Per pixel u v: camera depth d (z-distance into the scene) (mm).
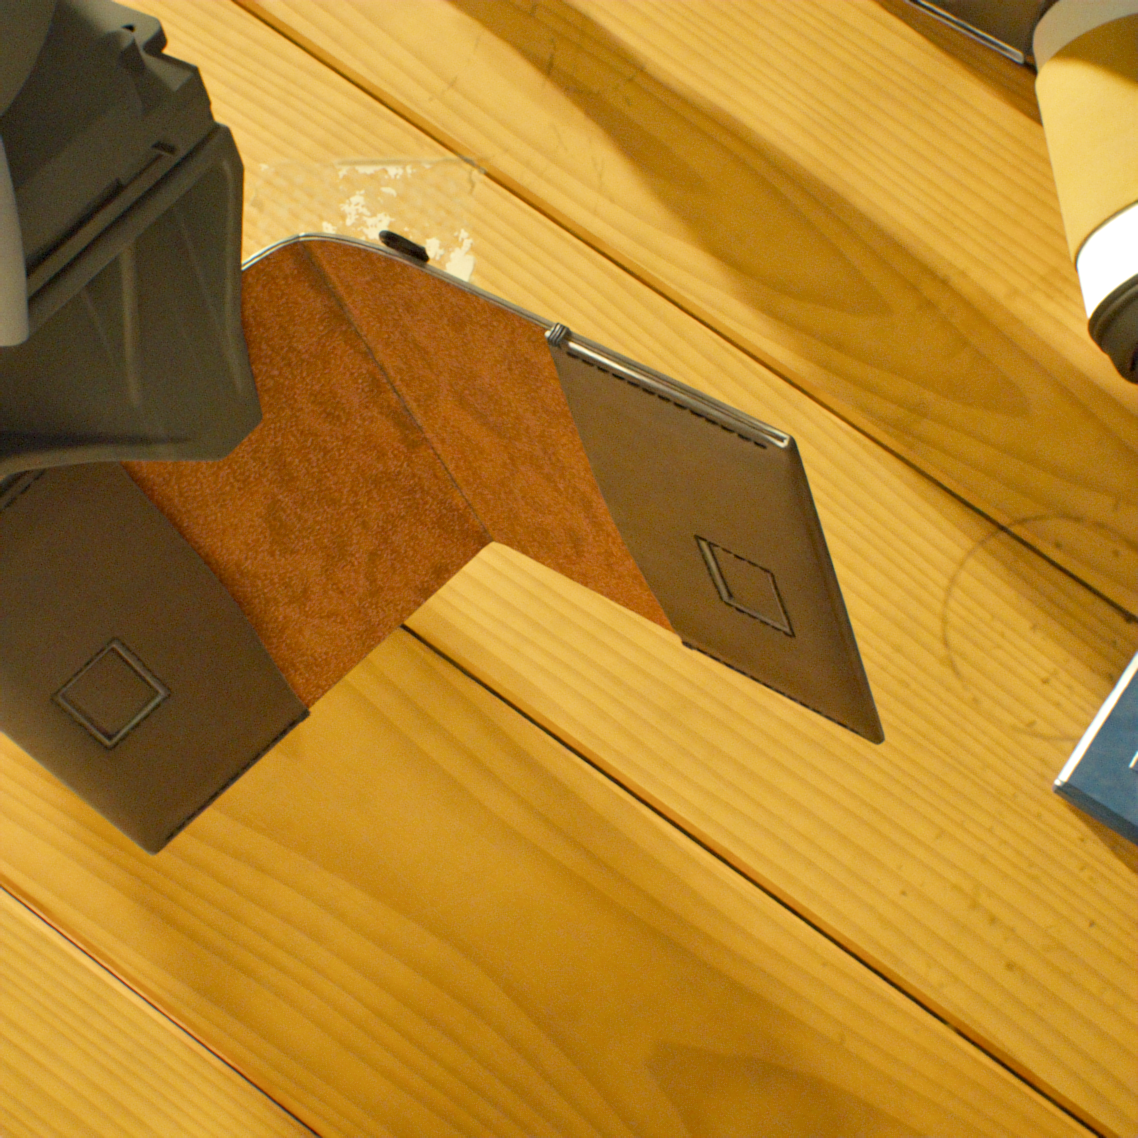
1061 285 743
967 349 738
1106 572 719
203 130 377
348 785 707
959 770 705
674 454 431
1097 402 733
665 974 691
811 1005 688
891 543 723
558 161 757
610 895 697
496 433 491
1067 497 726
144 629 483
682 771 706
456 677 715
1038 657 713
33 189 354
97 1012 691
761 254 748
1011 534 728
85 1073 687
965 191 752
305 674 547
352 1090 684
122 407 424
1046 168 753
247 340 454
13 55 267
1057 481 727
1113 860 697
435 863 700
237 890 699
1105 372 736
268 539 501
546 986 691
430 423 507
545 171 756
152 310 420
